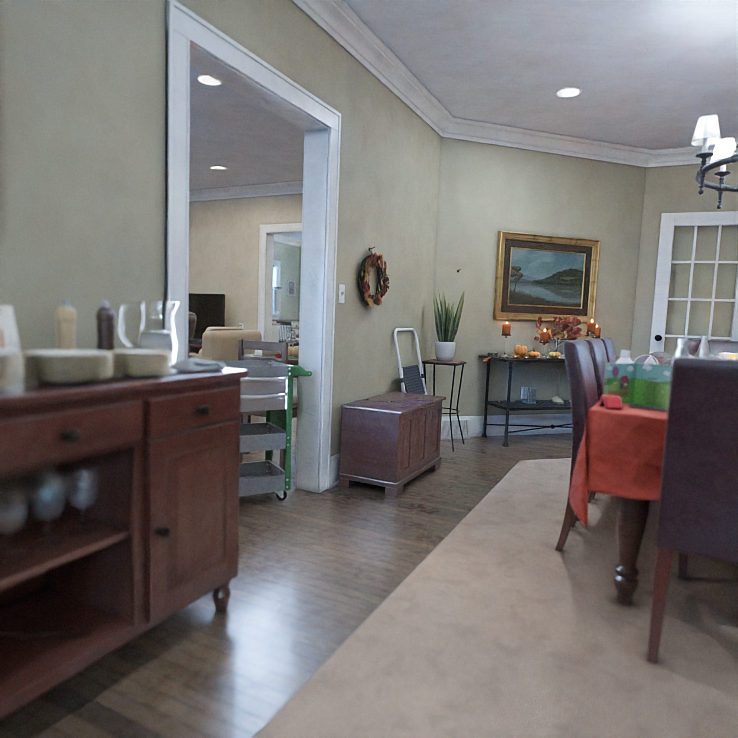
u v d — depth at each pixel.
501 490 3.528
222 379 1.836
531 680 1.675
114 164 1.953
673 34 3.209
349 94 3.344
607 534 2.859
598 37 3.275
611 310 5.500
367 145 3.595
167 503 1.677
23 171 1.677
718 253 5.159
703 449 1.693
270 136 5.367
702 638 1.936
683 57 3.478
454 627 1.946
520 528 2.896
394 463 3.319
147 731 1.424
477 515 3.063
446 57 3.599
